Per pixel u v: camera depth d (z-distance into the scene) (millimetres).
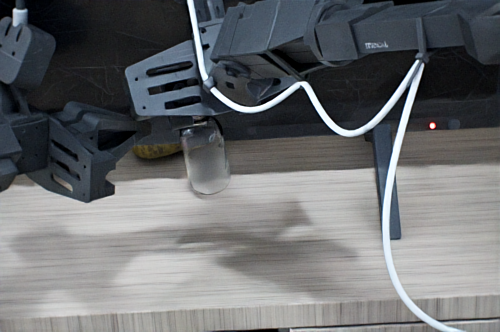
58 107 1320
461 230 1293
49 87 1309
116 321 1208
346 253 1268
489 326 1218
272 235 1302
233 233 1309
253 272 1248
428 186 1369
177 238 1306
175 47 1089
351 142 1458
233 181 1397
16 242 1314
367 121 1334
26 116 1042
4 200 1386
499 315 1212
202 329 1214
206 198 1370
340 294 1211
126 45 1287
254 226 1318
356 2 933
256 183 1391
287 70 948
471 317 1212
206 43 1059
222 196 1372
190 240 1302
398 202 1344
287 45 930
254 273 1247
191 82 1309
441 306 1206
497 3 767
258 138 1343
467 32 773
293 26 921
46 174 1078
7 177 1023
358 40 873
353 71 1305
